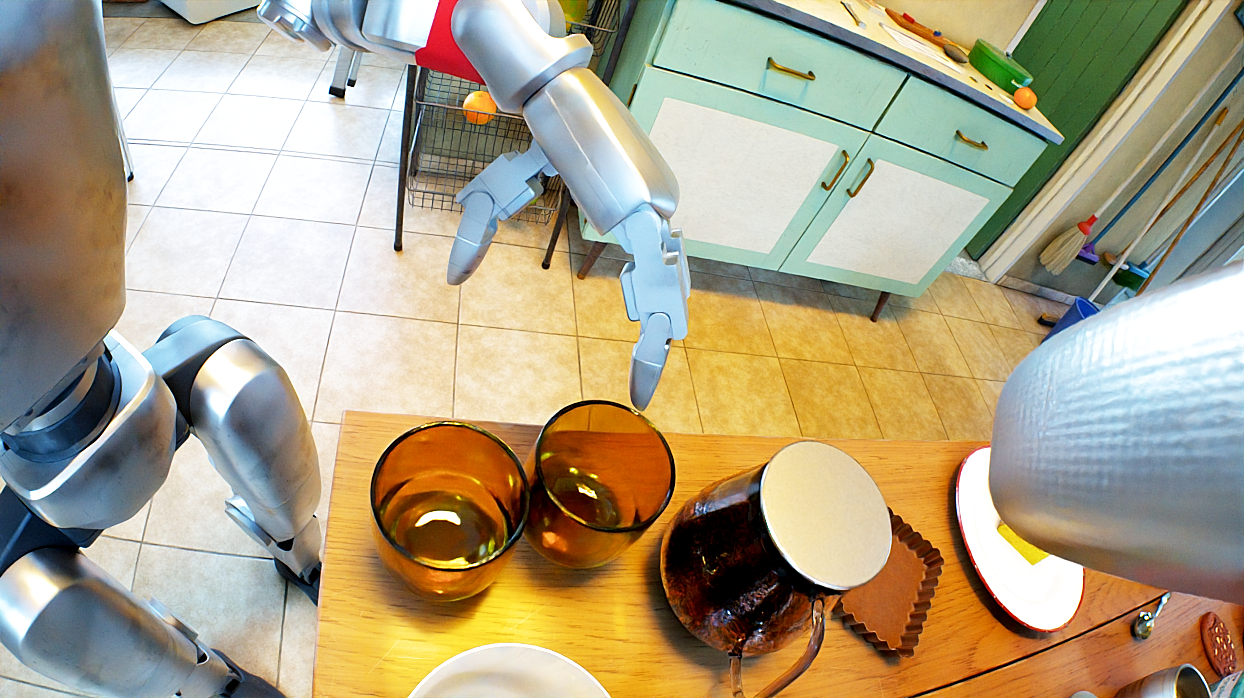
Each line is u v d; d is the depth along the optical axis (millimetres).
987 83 1237
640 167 250
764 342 1666
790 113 1192
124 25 1804
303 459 520
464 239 304
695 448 428
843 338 1788
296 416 492
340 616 290
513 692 286
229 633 846
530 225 1685
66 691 676
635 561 361
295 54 1931
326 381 1203
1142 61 1578
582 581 344
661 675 319
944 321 2047
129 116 1507
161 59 1724
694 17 1008
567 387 1379
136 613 363
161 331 1139
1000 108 1172
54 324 223
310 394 1173
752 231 1470
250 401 432
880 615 379
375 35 255
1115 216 2020
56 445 277
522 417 1295
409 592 310
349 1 269
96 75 191
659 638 333
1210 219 2472
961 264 2384
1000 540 450
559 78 254
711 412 1454
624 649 324
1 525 277
